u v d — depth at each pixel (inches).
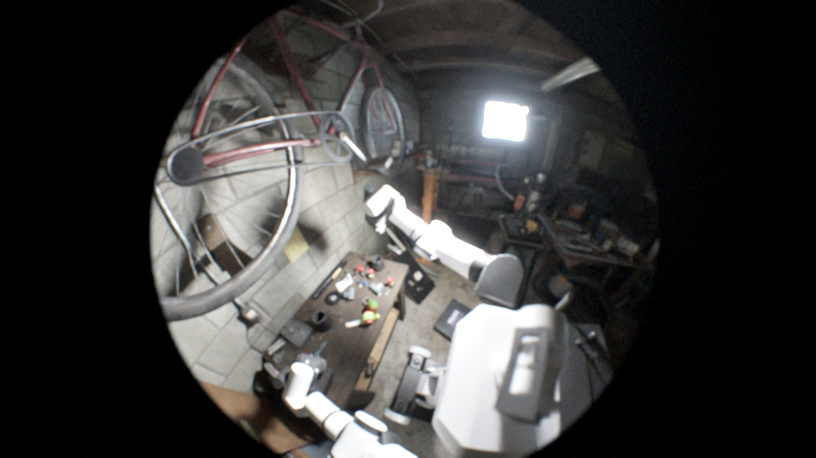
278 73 15.56
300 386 10.95
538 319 4.93
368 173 42.69
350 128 19.49
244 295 19.31
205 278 12.98
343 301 33.99
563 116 62.02
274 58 13.41
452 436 4.28
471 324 9.65
